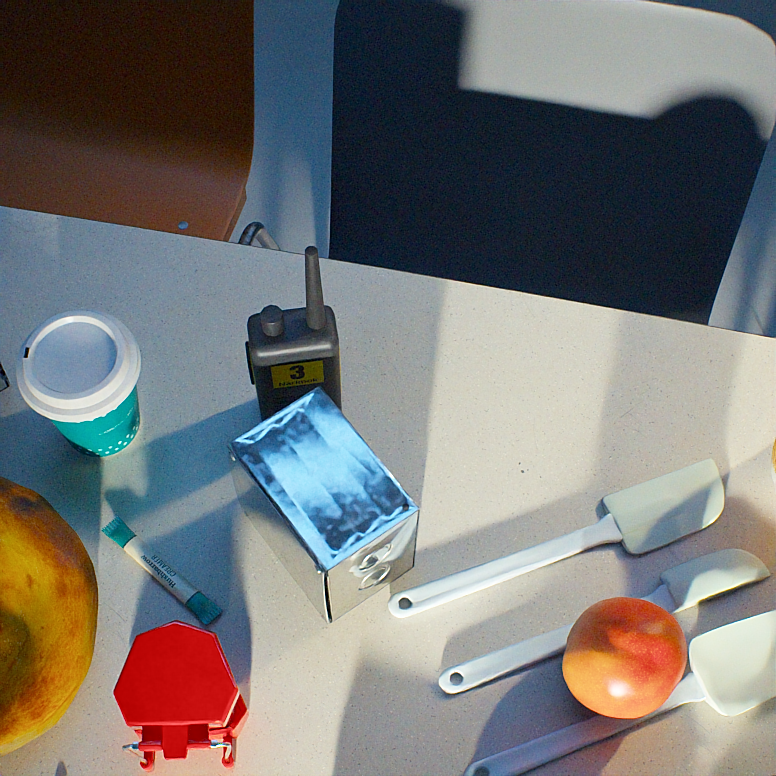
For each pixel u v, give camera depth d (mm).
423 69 1115
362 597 853
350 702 831
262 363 827
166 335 957
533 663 839
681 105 1094
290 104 2009
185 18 1262
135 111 1376
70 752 813
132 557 876
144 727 756
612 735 820
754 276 1865
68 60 1347
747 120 1090
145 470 906
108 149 1401
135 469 907
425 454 913
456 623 856
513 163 1183
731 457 913
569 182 1188
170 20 1270
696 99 1085
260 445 799
